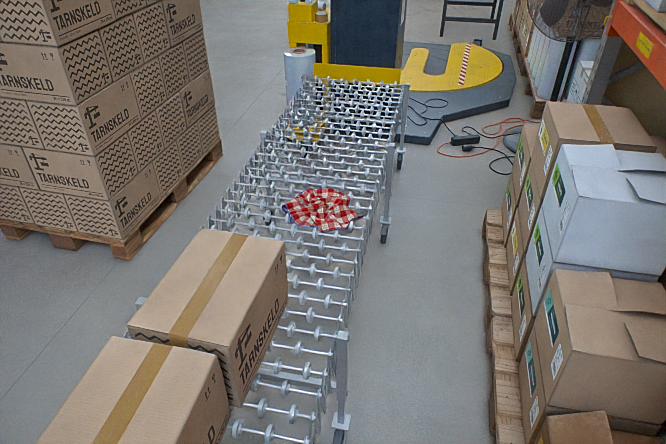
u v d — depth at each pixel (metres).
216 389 1.110
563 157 1.642
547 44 3.894
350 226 1.881
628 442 1.387
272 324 1.416
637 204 1.412
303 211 1.925
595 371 1.346
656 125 2.449
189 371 1.056
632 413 1.415
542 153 1.940
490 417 1.865
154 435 0.941
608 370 1.333
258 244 1.398
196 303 1.215
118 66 2.305
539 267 1.765
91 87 2.153
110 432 0.945
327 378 1.414
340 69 3.125
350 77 3.142
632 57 2.262
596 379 1.364
